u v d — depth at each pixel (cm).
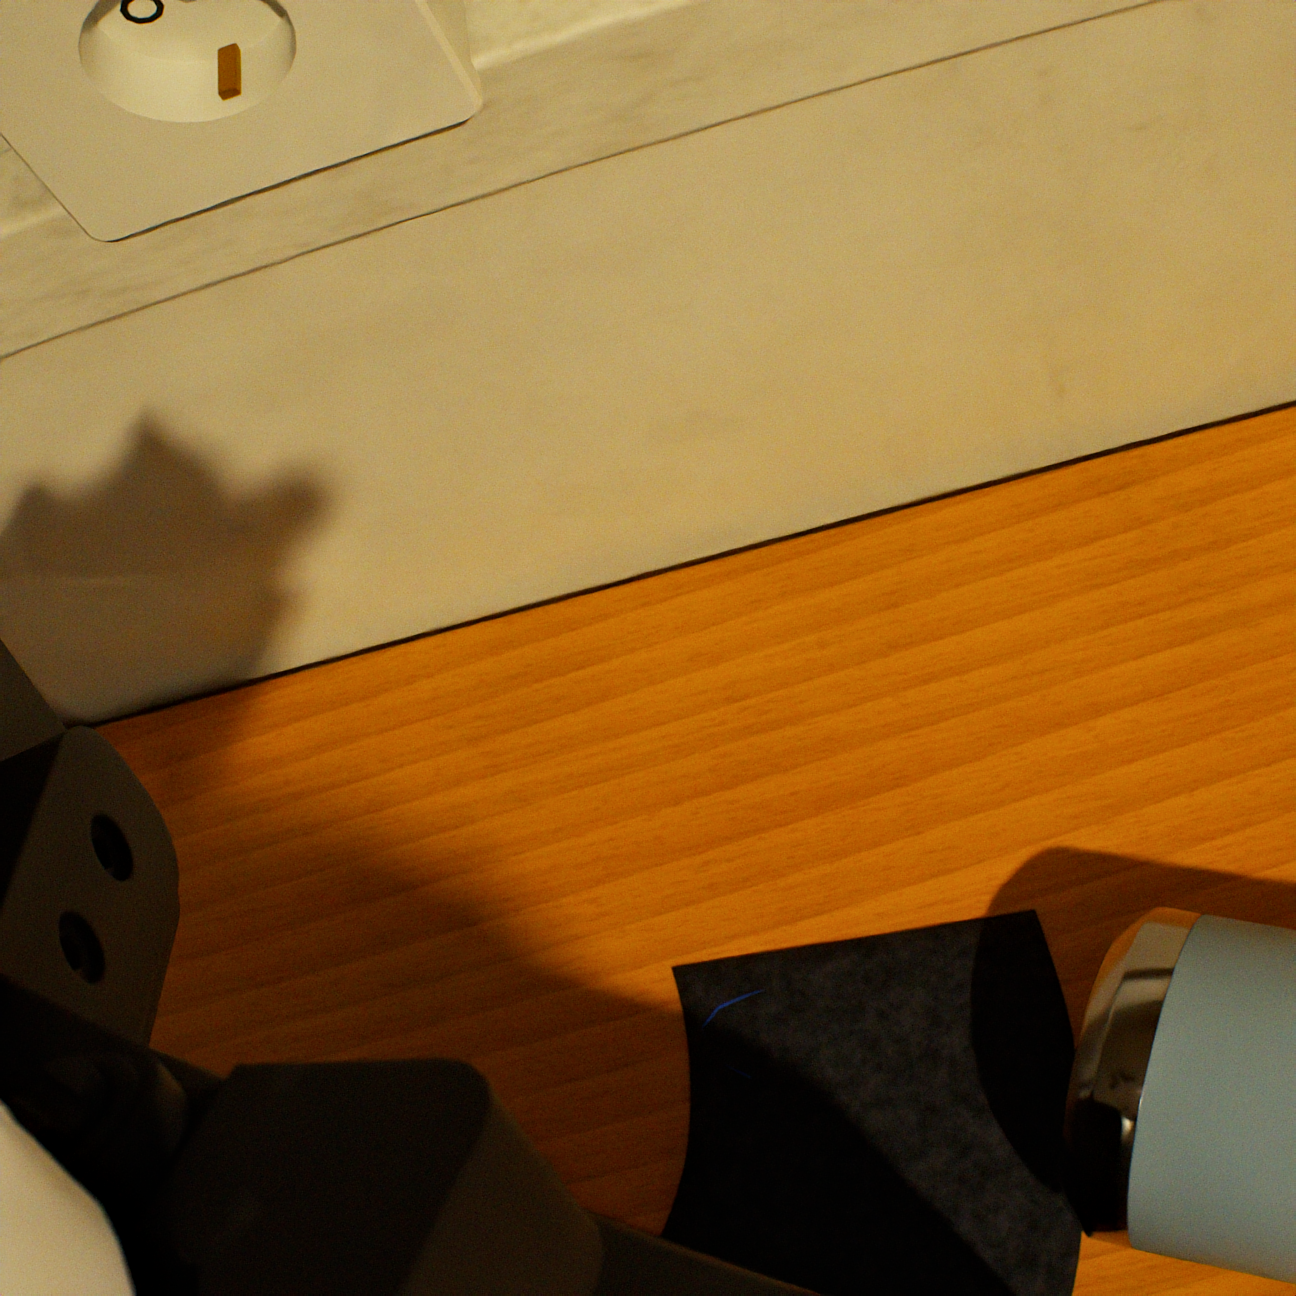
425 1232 9.0
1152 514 57.0
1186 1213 42.7
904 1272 50.2
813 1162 52.1
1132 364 55.8
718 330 52.1
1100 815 53.8
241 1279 9.3
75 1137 10.4
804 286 50.9
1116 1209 43.6
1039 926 52.9
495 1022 56.5
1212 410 58.5
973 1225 50.1
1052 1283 48.9
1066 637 56.3
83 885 14.4
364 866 59.8
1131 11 43.3
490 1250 9.3
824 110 45.2
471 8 39.6
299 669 65.2
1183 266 52.0
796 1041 53.6
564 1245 9.8
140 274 43.1
